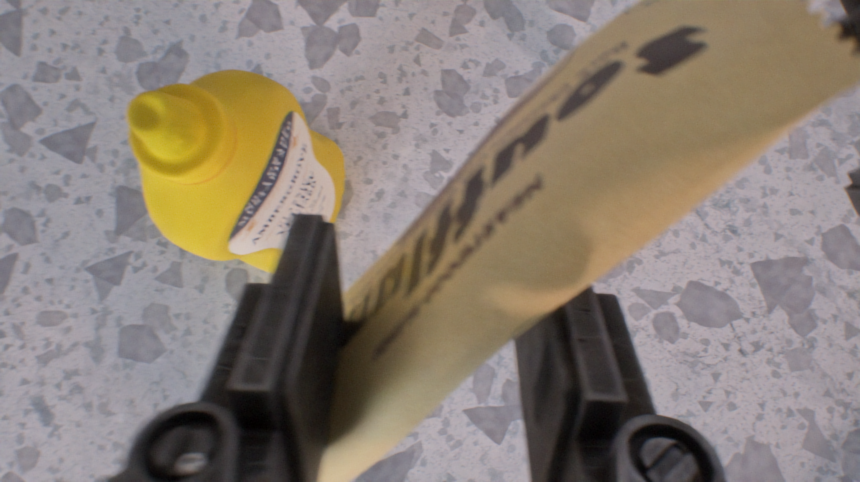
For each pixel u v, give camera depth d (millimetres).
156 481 64
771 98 51
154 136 221
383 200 407
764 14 63
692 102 57
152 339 406
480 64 414
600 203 61
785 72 53
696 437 70
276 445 74
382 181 408
